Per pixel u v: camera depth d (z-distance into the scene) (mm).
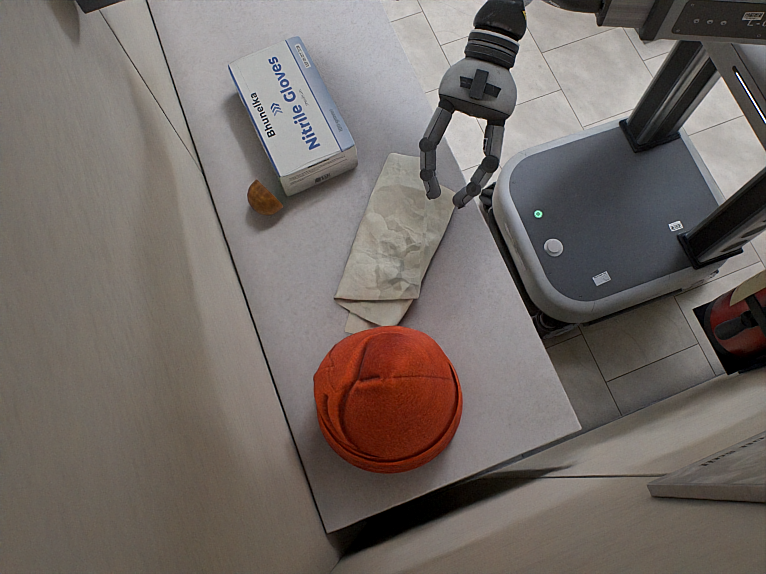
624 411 1774
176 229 620
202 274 669
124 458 295
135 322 387
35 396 236
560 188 1685
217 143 999
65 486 232
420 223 940
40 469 220
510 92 726
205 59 1044
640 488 458
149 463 323
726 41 725
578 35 2132
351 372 754
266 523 529
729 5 670
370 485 849
